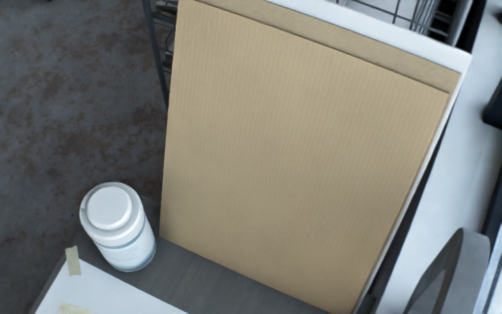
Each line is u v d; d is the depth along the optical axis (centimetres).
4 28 257.5
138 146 228.0
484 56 134.8
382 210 93.2
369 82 81.4
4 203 217.5
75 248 119.1
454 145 123.9
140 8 260.1
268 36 83.7
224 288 115.3
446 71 76.0
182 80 94.6
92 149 227.7
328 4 77.9
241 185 102.5
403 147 85.0
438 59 75.8
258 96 90.4
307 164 94.1
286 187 98.6
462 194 118.7
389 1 90.5
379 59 79.2
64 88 241.1
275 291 114.9
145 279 116.2
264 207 103.3
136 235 104.9
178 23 88.6
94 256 118.4
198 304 113.9
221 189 105.0
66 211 215.9
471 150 123.3
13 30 256.7
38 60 248.2
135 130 231.3
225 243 113.0
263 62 86.6
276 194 100.4
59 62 247.4
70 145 228.7
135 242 106.2
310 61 83.3
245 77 89.4
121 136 230.1
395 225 94.6
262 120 92.7
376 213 94.0
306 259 106.5
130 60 246.8
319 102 86.6
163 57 247.2
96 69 245.1
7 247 209.4
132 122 233.0
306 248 104.9
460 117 127.1
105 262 117.9
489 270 105.6
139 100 237.6
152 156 226.0
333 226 99.3
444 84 77.2
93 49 250.0
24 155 226.9
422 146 83.6
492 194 118.5
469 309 70.0
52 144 229.0
